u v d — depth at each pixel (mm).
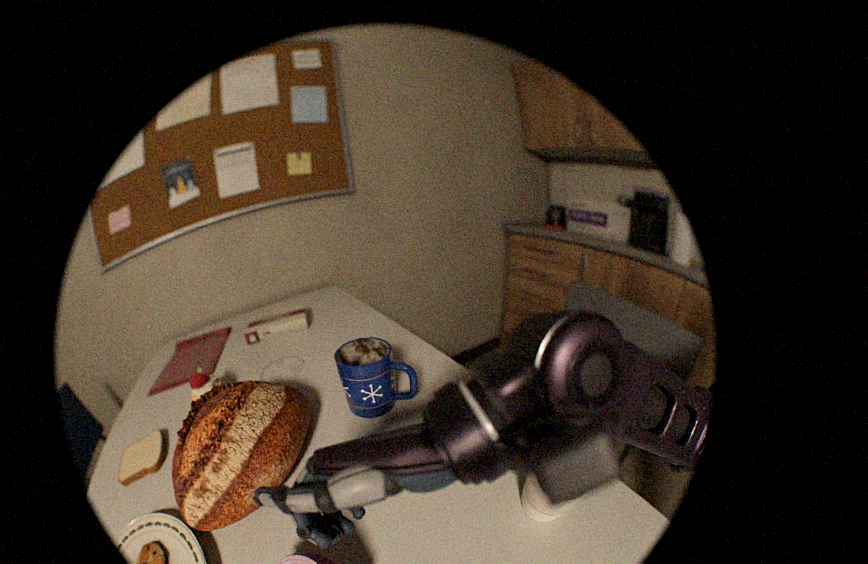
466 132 983
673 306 638
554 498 55
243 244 816
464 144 1015
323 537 138
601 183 1042
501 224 1359
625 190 913
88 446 425
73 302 486
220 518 202
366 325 646
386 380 339
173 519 200
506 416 110
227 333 724
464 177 1108
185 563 162
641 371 95
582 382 97
